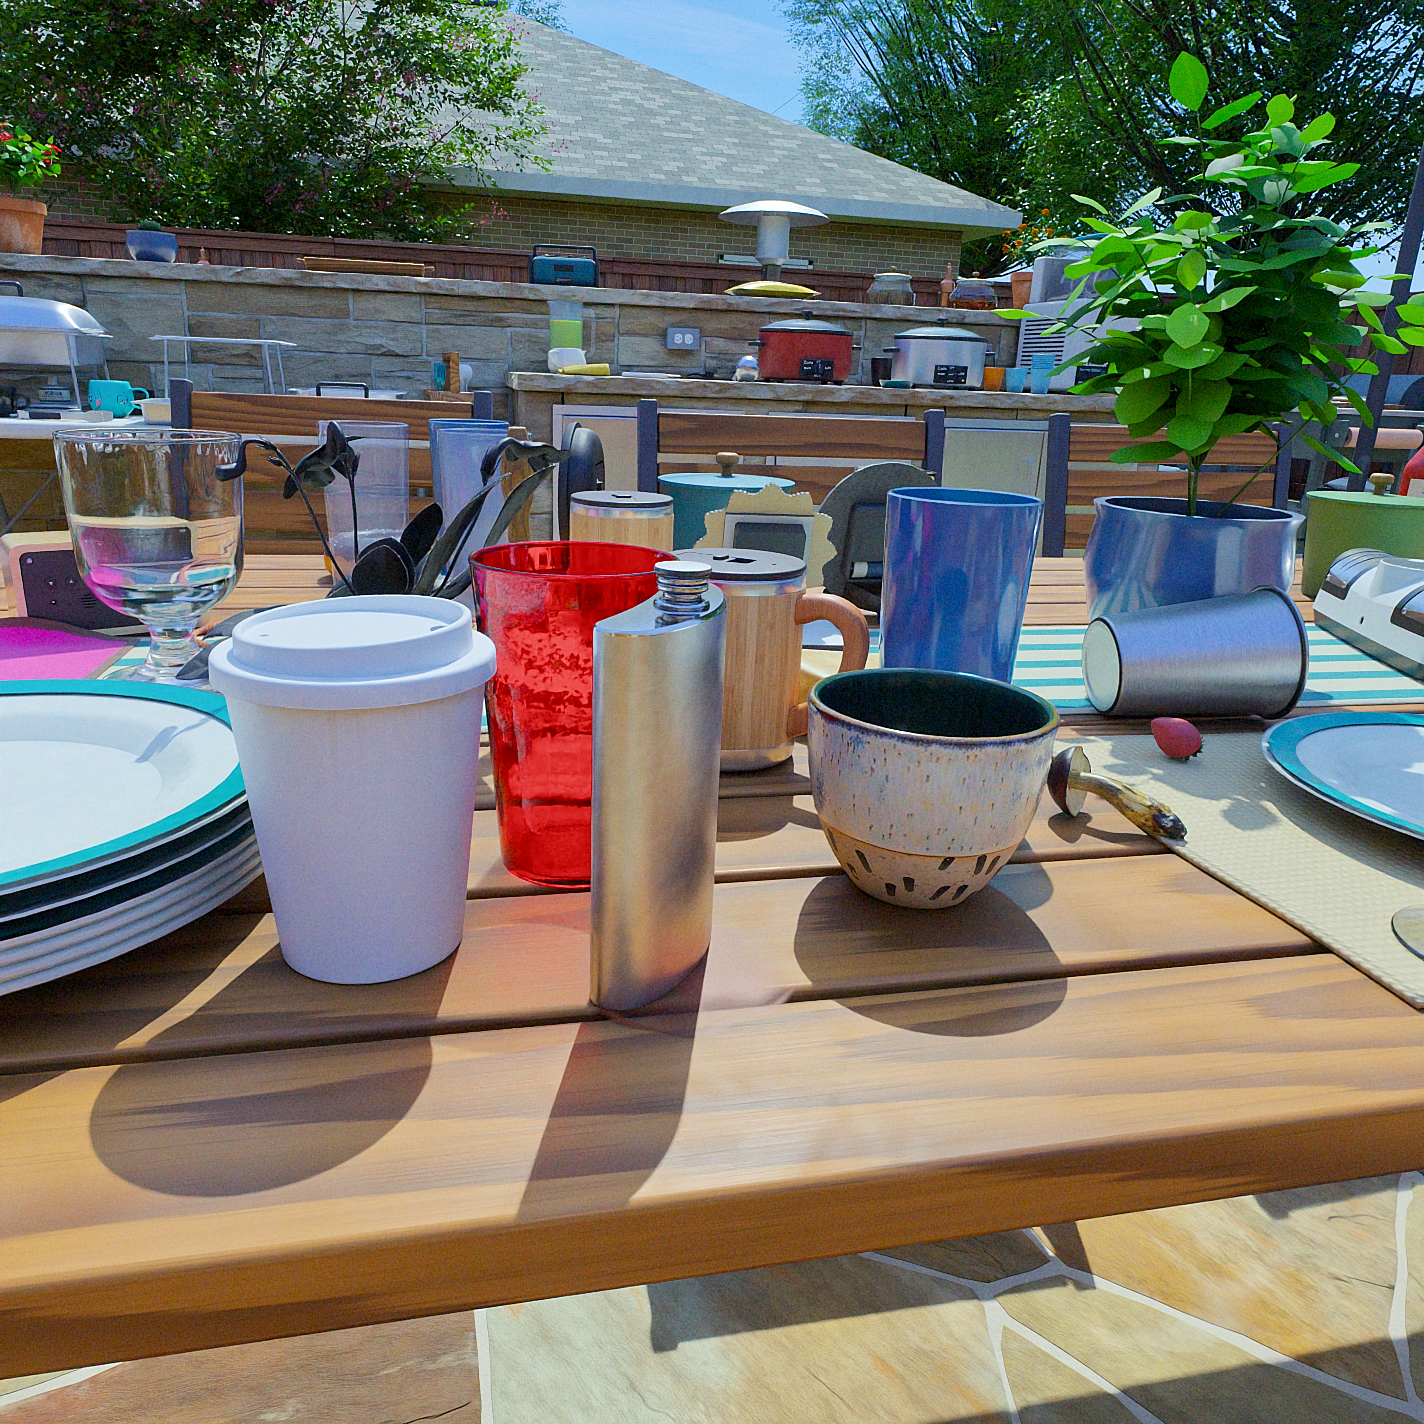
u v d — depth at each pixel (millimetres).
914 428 1725
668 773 338
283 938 367
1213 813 535
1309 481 5961
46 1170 276
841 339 3676
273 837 346
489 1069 323
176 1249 254
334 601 385
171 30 8329
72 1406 1000
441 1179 279
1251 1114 317
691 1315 1124
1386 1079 336
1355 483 3160
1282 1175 322
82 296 3521
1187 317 666
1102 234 3727
